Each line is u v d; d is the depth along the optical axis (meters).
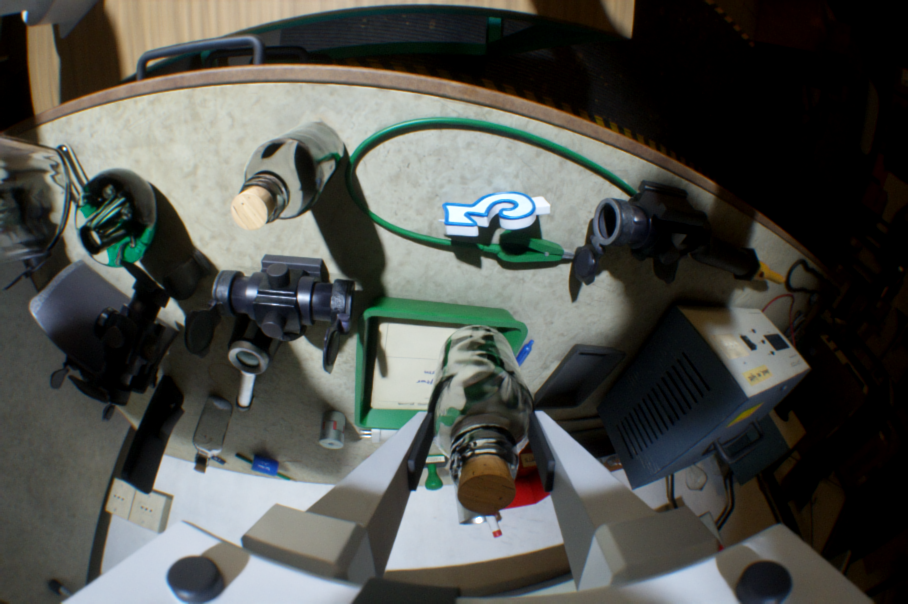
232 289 0.183
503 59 0.820
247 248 0.207
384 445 0.072
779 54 0.618
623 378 0.377
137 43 0.163
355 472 0.057
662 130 0.997
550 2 0.228
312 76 0.145
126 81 0.192
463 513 0.468
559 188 0.213
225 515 0.417
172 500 0.387
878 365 0.483
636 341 0.349
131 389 0.157
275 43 0.682
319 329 0.267
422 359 0.293
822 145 0.993
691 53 0.776
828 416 0.467
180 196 0.170
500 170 0.200
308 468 0.472
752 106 0.895
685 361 0.278
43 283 0.167
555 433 0.077
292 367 0.296
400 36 0.743
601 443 0.534
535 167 0.201
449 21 0.728
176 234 0.187
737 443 0.590
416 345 0.279
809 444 0.512
